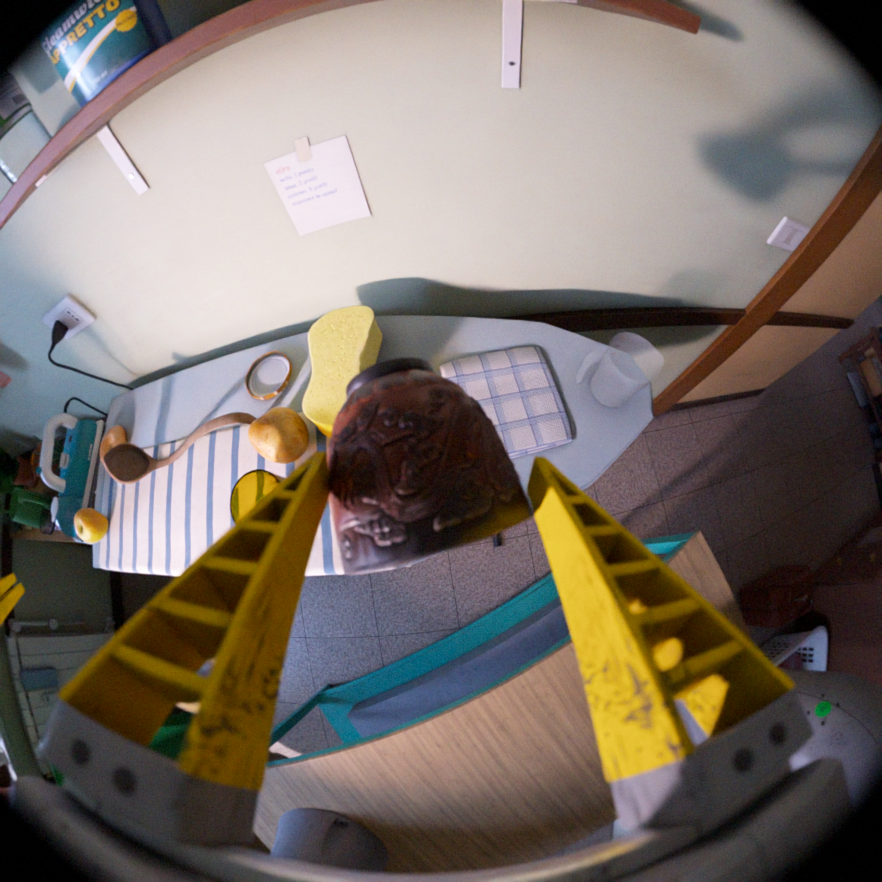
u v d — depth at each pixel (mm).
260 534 71
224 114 189
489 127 269
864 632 434
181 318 450
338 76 189
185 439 467
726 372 997
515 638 874
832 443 1155
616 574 62
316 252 412
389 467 96
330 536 403
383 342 493
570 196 364
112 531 421
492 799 355
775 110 140
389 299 536
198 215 294
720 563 1075
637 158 292
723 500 1165
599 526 77
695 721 250
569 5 115
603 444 417
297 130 238
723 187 301
